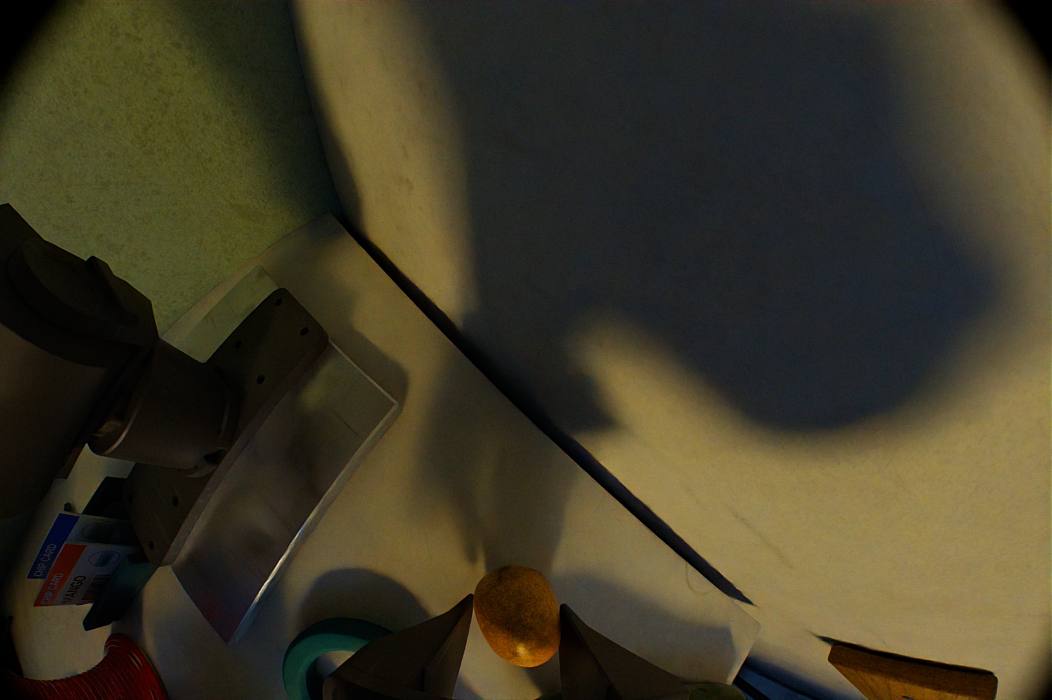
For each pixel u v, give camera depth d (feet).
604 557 0.445
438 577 0.374
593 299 0.279
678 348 0.238
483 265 0.377
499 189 0.253
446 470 0.454
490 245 0.333
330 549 0.343
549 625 0.264
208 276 0.423
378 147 0.326
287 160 0.418
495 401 0.525
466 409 0.506
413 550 0.384
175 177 0.203
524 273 0.328
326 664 0.243
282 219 0.533
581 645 0.215
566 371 0.415
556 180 0.203
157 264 0.268
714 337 0.200
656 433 0.351
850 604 0.186
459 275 0.446
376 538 0.376
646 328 0.253
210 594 0.194
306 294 0.517
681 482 0.380
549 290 0.318
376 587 0.339
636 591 0.423
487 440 0.492
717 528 0.382
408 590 0.351
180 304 0.379
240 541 0.260
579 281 0.275
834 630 0.243
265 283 0.454
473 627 0.347
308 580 0.306
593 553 0.445
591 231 0.221
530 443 0.507
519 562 0.415
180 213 0.261
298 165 0.455
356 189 0.502
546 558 0.426
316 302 0.516
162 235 0.247
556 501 0.473
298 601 0.282
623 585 0.426
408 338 0.535
